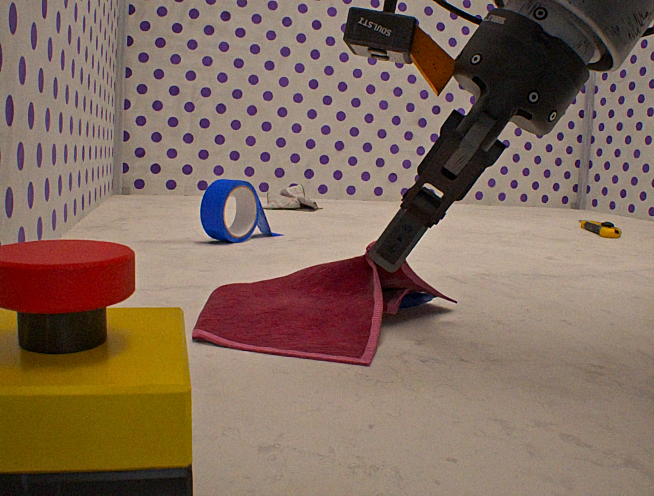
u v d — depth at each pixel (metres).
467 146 0.293
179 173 1.303
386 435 0.217
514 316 0.400
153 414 0.124
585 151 1.564
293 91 1.342
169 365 0.136
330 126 1.379
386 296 0.378
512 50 0.306
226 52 1.286
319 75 1.351
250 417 0.226
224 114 1.308
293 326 0.333
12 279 0.126
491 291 0.477
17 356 0.133
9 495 0.118
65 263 0.129
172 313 0.180
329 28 1.339
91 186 0.899
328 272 0.377
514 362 0.304
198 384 0.256
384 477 0.186
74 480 0.122
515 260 0.643
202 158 1.312
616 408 0.245
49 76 0.547
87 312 0.141
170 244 0.631
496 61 0.310
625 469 0.191
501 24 0.312
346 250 0.652
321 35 1.336
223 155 1.323
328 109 1.371
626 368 0.298
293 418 0.228
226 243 0.658
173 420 0.125
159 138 1.279
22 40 0.434
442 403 0.249
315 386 0.262
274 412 0.232
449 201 0.318
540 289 0.494
